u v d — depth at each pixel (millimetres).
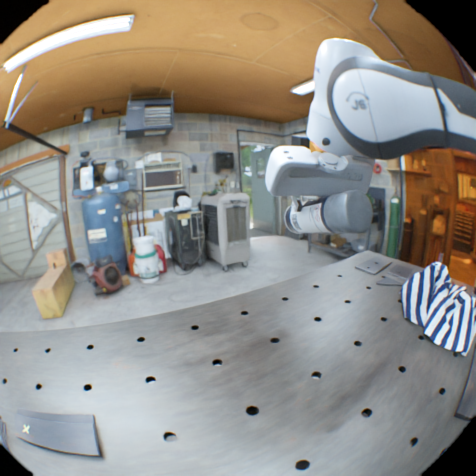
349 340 287
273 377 243
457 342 152
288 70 1819
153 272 2686
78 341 296
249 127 3966
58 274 1978
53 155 2468
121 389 213
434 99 55
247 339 331
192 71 1861
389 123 101
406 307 304
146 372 254
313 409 177
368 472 54
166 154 3438
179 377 250
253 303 445
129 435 141
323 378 224
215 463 119
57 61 780
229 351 305
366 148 138
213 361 287
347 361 243
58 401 152
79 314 1846
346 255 2833
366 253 688
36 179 2463
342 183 320
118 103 2346
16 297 1937
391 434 92
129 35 910
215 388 231
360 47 119
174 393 220
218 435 158
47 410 125
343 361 245
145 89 2129
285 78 2049
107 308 2029
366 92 99
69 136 2552
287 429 157
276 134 4266
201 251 2853
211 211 3044
